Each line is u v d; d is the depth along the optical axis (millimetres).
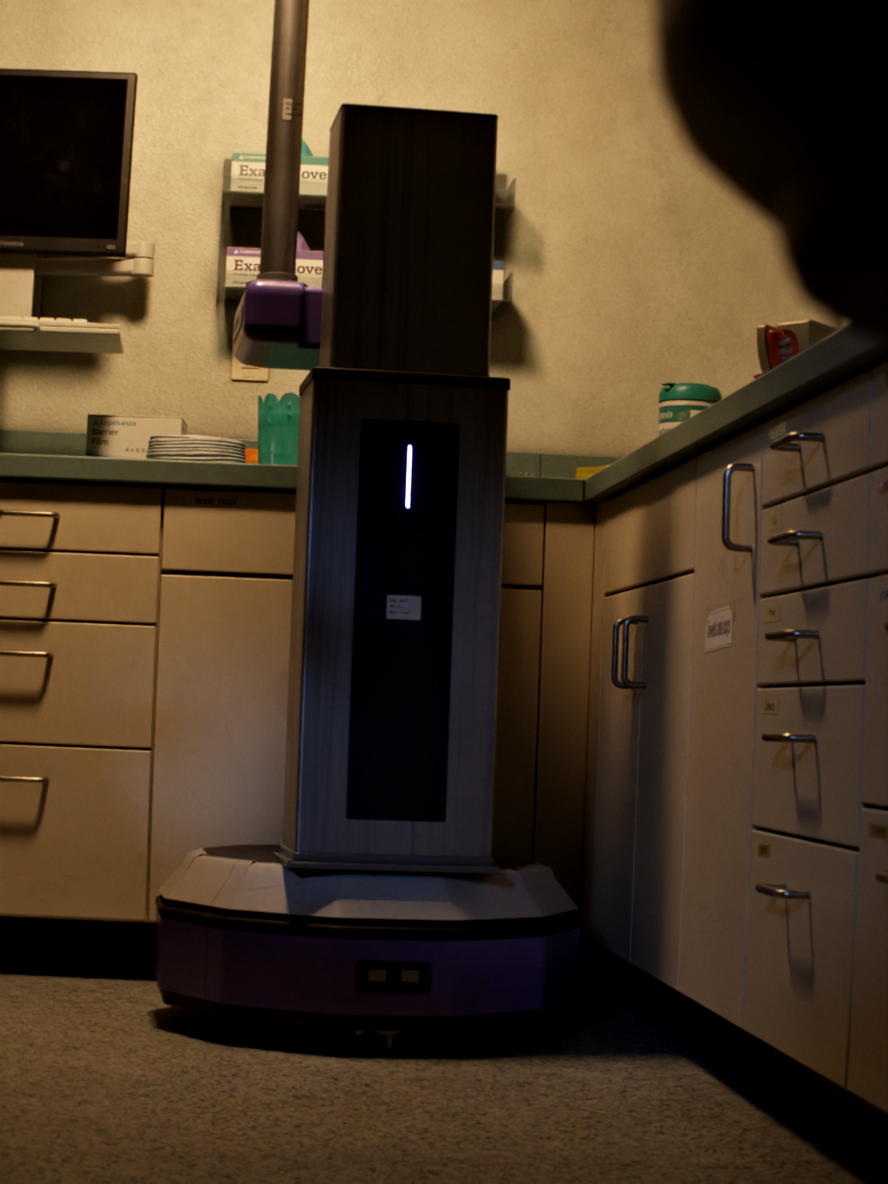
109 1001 3397
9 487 3662
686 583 3014
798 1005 2342
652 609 3239
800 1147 2380
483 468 3052
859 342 2151
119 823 3653
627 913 3317
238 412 4215
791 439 2356
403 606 3023
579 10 4322
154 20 4236
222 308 4222
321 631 3007
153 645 3673
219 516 3695
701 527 2935
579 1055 3038
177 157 4228
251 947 2998
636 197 4314
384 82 4275
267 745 3684
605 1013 3493
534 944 3069
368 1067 2873
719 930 2725
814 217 348
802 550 2423
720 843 2745
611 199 4308
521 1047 3100
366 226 3064
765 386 2525
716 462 2861
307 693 3000
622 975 4032
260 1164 2211
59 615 3660
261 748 3683
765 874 2516
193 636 3681
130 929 3733
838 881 2222
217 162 4235
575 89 4312
